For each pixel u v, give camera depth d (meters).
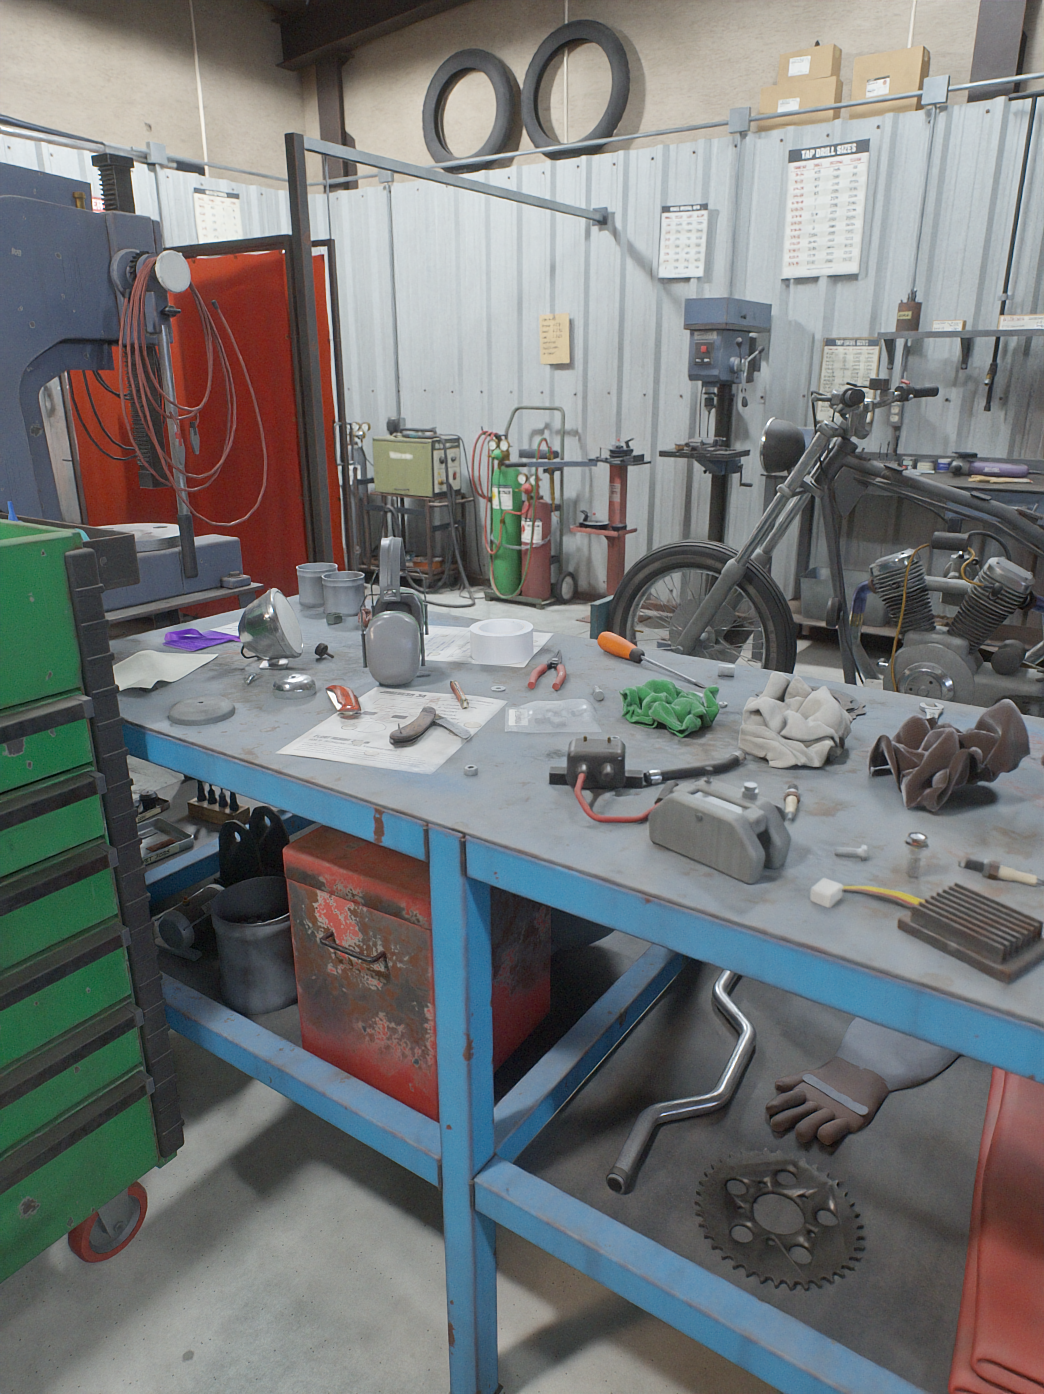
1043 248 4.065
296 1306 1.442
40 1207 1.312
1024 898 0.870
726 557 2.927
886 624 4.449
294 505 3.910
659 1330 1.406
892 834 0.990
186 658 1.586
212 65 5.665
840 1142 1.263
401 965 1.225
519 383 5.706
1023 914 0.796
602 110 5.137
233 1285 1.475
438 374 6.045
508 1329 1.407
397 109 5.848
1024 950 0.772
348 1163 1.700
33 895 1.185
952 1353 0.993
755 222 4.709
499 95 5.314
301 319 3.585
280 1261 1.514
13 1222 1.281
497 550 5.669
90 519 4.765
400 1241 1.549
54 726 1.166
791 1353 0.946
